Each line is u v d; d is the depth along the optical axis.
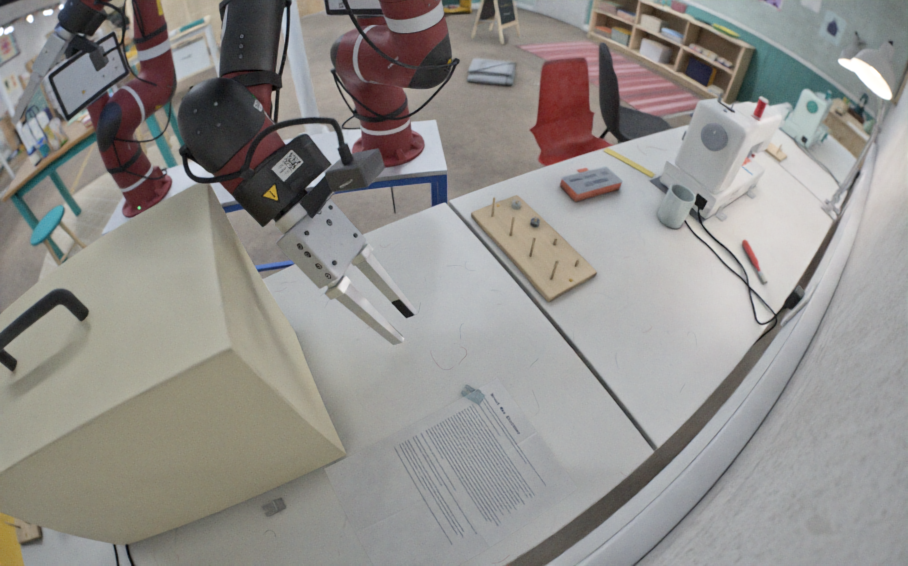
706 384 0.561
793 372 0.382
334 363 0.588
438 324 0.635
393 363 0.591
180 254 0.283
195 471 0.317
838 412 0.186
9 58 3.069
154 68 0.700
